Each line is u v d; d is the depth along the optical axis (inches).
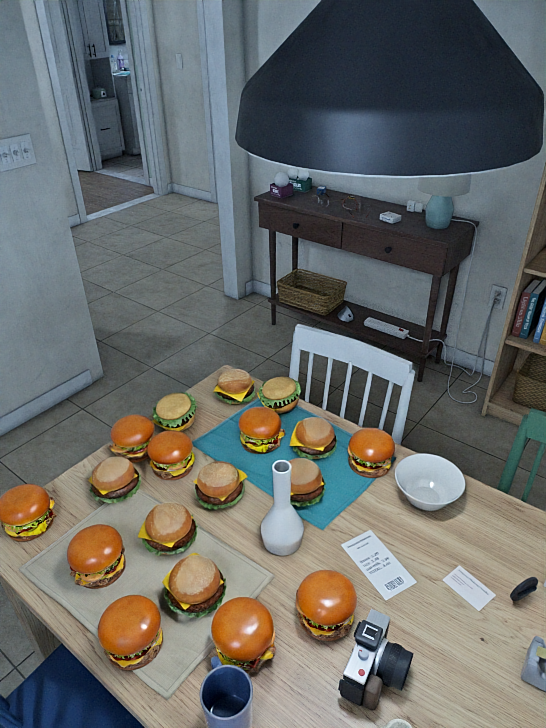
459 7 20.05
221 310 141.23
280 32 110.41
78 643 39.70
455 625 40.35
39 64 165.14
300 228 113.26
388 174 19.55
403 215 105.74
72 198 189.37
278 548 44.76
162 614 41.39
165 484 52.34
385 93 18.96
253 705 36.08
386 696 36.39
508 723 34.87
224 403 62.33
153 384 115.51
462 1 20.28
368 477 52.29
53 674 49.27
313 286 131.98
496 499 50.12
